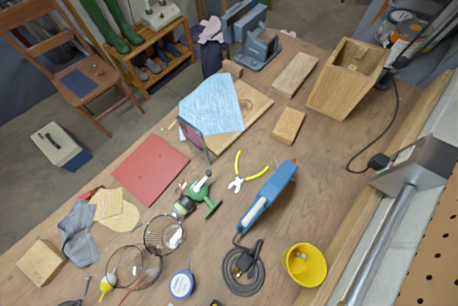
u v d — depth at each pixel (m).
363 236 0.375
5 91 2.020
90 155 1.583
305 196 0.478
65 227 0.475
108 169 0.545
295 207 0.468
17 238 1.367
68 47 2.136
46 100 1.939
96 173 1.550
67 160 1.453
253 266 0.409
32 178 1.566
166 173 0.515
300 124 0.548
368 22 0.593
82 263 0.426
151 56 1.938
